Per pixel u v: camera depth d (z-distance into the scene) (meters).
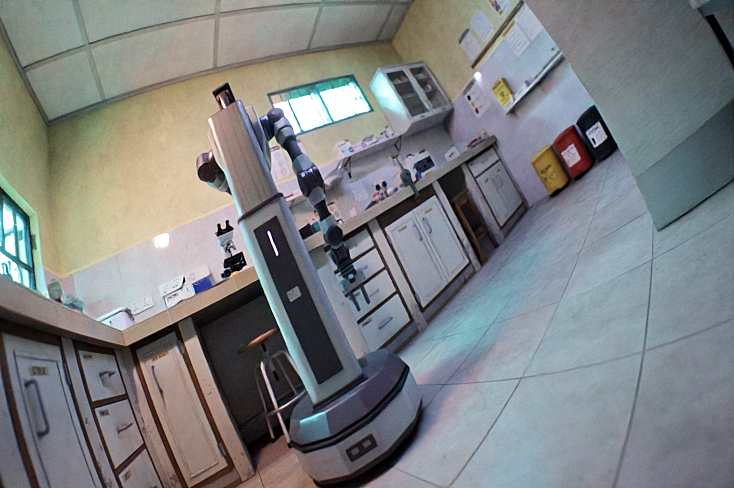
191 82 2.851
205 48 2.725
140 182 2.267
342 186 2.971
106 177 2.159
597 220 1.264
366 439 0.810
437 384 1.137
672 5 0.520
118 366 1.126
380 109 3.655
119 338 1.173
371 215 2.241
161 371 1.293
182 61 2.670
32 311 0.518
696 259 0.446
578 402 0.495
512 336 1.037
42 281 1.426
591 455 0.354
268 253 1.074
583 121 2.171
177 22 2.301
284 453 1.349
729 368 0.203
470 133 3.668
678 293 0.442
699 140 0.532
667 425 0.258
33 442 0.371
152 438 1.135
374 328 1.934
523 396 0.679
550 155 2.578
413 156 2.839
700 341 0.299
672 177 0.631
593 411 0.437
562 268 1.184
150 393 1.225
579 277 0.980
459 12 3.316
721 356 0.233
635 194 1.074
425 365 1.416
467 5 3.196
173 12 2.216
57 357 0.623
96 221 1.994
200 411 1.285
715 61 0.441
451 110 3.829
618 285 0.710
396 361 1.039
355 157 3.068
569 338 0.728
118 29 1.991
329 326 1.004
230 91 1.546
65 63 1.849
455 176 3.038
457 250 2.470
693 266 0.443
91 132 2.242
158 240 2.138
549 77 2.614
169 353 1.347
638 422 0.318
